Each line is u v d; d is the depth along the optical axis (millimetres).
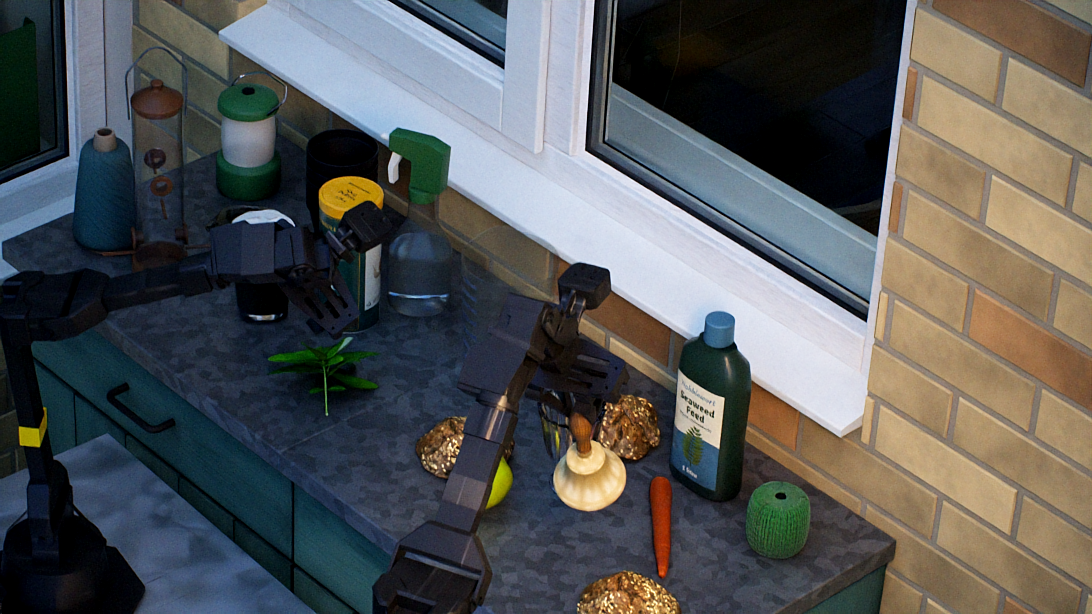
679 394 3839
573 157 4129
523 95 4127
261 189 4364
